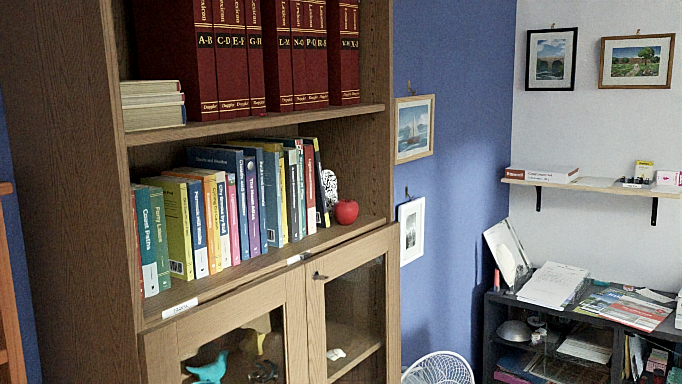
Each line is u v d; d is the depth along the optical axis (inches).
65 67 36.20
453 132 100.89
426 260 97.55
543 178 112.50
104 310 38.80
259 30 47.35
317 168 55.90
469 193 109.10
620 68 108.69
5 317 37.96
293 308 48.56
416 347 97.80
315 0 52.86
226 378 56.65
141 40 46.09
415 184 91.76
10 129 41.59
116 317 38.10
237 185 47.79
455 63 98.74
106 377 40.20
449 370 109.86
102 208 36.73
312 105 53.65
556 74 115.39
